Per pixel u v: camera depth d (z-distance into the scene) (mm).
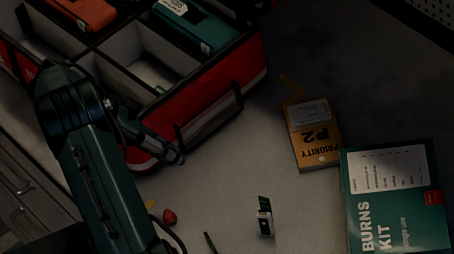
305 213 2002
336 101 2163
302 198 2024
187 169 2101
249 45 2108
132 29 2232
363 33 2272
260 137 2129
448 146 2058
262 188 2050
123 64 2262
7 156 2535
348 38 2268
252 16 2117
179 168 2105
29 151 2181
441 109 2117
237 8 2134
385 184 1931
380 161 1964
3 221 3064
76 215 2330
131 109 1816
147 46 2260
